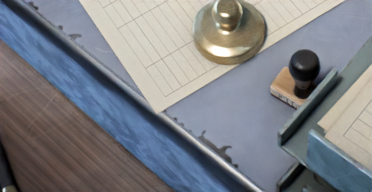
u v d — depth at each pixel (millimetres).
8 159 601
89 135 607
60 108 621
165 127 704
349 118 576
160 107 704
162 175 920
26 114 621
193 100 706
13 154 603
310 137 524
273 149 674
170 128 699
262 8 752
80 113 620
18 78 639
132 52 737
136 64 730
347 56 717
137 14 760
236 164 669
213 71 719
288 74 693
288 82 688
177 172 864
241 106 699
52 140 607
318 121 580
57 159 598
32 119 618
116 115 882
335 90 593
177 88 713
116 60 735
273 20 744
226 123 691
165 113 702
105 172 589
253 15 729
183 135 692
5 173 580
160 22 753
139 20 756
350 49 721
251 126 687
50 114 619
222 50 712
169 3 764
